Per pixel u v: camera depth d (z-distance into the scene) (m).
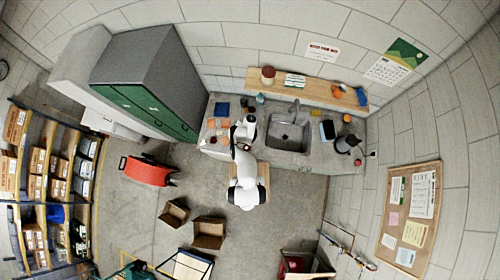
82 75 0.745
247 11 0.728
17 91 0.765
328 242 1.785
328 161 1.482
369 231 1.109
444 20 0.296
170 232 2.179
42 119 1.394
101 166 2.460
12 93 0.670
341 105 1.115
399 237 0.733
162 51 0.833
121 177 2.404
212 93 1.690
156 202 2.298
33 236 0.758
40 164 1.169
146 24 0.831
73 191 2.171
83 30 0.760
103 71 0.788
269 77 1.059
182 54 1.067
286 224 2.177
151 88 0.827
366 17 0.561
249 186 0.841
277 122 1.765
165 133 2.024
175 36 0.912
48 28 0.564
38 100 1.246
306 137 1.601
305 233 2.128
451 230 0.346
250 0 0.656
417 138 0.799
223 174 2.383
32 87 1.062
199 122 1.683
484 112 0.243
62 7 0.451
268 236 2.143
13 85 0.658
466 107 0.372
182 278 1.813
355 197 1.509
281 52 1.003
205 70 1.353
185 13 0.762
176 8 0.722
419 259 0.477
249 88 1.165
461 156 0.403
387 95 1.094
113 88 0.816
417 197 0.692
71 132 1.913
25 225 0.710
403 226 0.736
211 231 2.179
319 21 0.693
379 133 1.293
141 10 0.707
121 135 1.925
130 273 1.592
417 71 0.712
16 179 0.677
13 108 0.635
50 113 1.559
